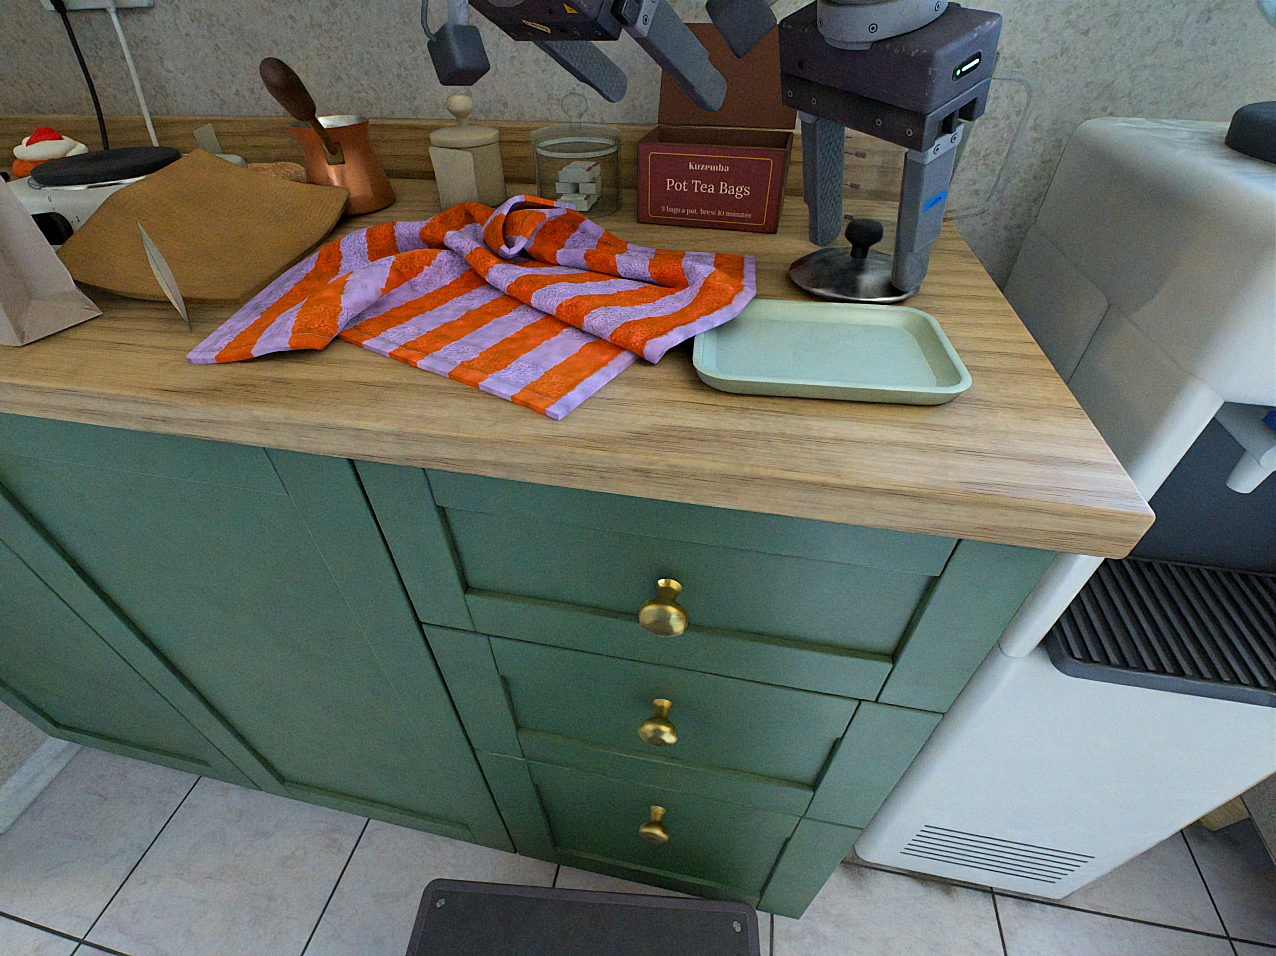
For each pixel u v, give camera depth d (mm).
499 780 657
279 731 724
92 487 449
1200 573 544
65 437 403
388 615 468
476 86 638
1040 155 576
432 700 555
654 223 545
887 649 381
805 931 830
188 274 440
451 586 423
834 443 285
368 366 346
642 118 626
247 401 318
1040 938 819
